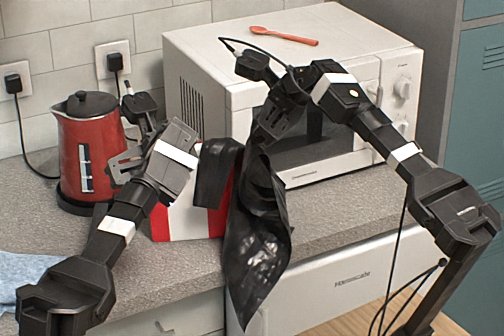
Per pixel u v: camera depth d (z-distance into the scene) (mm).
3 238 1589
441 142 1884
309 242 1584
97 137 1588
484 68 1832
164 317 1551
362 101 1203
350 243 1643
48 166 1831
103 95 1631
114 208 1091
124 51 1871
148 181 1100
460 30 1745
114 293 1019
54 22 1766
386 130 1189
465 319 2287
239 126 1580
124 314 1447
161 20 1890
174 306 1550
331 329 1549
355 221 1640
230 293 1498
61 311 942
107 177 1631
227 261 1491
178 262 1524
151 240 1585
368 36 1775
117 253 1056
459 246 1100
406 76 1727
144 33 1885
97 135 1586
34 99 1830
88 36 1821
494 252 2195
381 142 1170
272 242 1497
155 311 1533
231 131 1581
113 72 1883
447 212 1097
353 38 1764
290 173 1700
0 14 1697
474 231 1106
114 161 1227
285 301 1632
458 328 1547
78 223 1635
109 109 1587
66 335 961
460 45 1766
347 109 1182
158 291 1459
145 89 1957
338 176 1790
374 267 1714
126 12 1838
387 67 1689
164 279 1480
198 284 1497
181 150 1143
